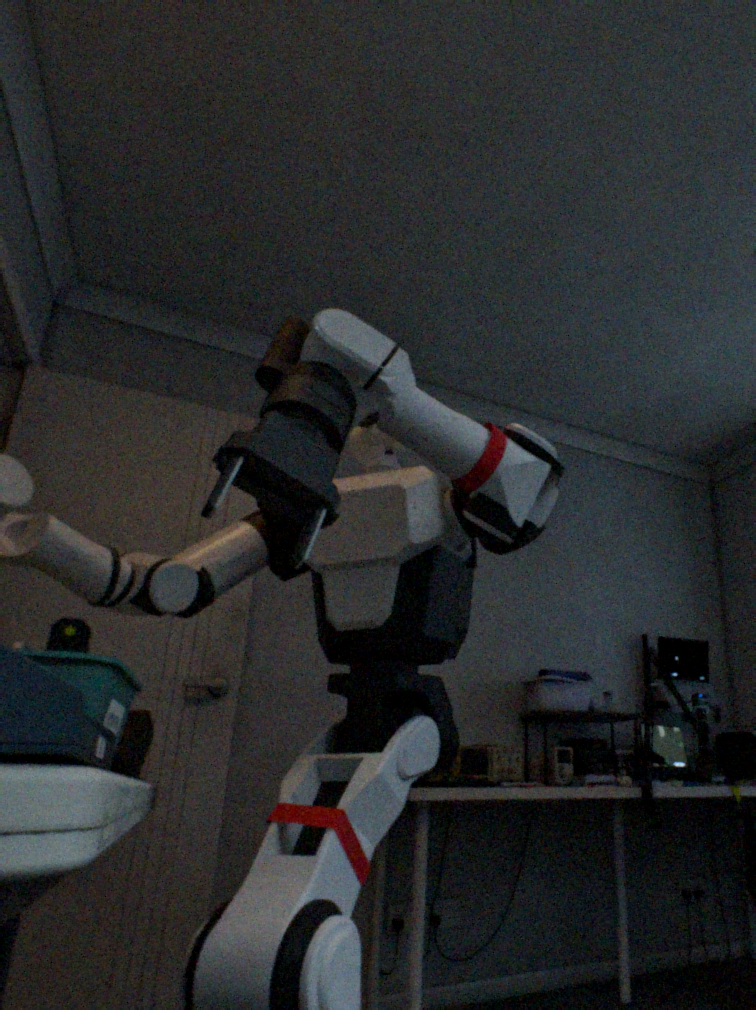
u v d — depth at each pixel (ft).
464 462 2.538
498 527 2.663
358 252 7.639
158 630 7.275
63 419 7.377
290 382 2.230
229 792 7.551
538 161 6.543
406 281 8.079
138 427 7.738
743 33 5.442
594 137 6.305
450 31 5.416
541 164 6.574
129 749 2.911
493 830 8.950
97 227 7.281
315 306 8.489
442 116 6.100
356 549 3.463
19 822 0.843
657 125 6.194
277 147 6.386
